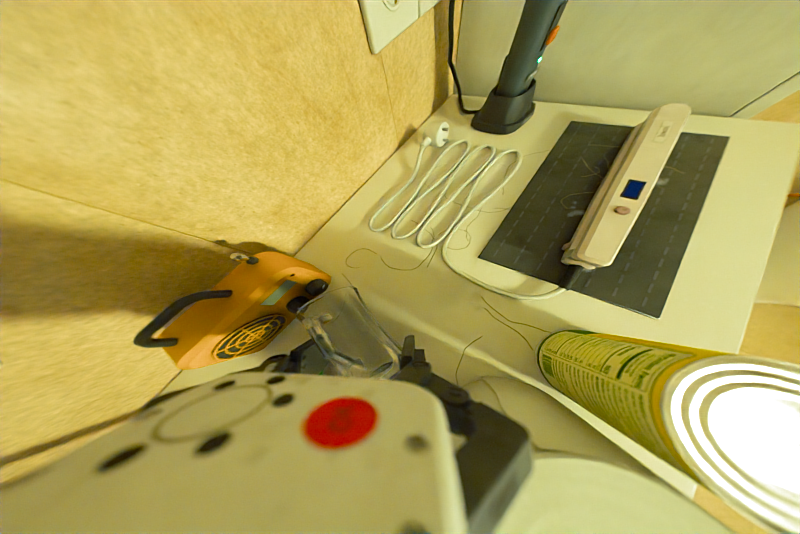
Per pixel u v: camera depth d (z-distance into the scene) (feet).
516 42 0.662
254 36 0.408
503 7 0.758
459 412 0.246
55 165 0.319
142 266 0.481
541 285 0.635
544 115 0.925
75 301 0.425
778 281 1.814
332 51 0.535
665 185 0.681
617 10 0.656
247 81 0.438
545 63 0.849
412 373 0.301
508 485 0.167
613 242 0.551
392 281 0.734
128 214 0.413
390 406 0.198
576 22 0.715
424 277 0.717
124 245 0.435
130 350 0.570
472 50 0.917
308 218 0.819
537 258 0.662
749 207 0.615
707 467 0.234
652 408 0.267
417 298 0.691
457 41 0.913
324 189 0.797
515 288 0.646
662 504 0.237
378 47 0.606
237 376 0.270
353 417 0.179
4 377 0.408
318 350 0.446
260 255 0.559
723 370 0.264
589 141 0.811
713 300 0.540
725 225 0.607
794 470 0.222
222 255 0.622
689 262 0.586
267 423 0.170
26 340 0.402
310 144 0.639
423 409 0.196
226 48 0.388
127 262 0.455
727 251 0.579
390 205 0.880
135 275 0.480
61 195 0.338
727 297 0.537
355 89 0.652
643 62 0.731
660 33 0.660
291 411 0.187
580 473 0.259
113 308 0.483
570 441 0.291
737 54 0.634
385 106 0.797
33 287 0.371
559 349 0.484
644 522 0.233
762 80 0.656
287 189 0.667
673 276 0.572
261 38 0.417
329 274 0.795
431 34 0.769
